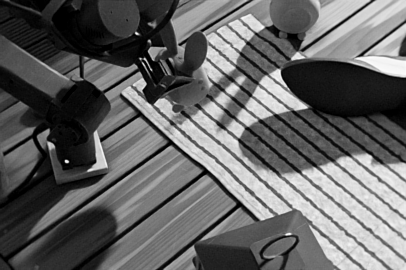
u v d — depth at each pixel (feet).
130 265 3.204
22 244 3.251
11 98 3.803
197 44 2.926
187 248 3.319
